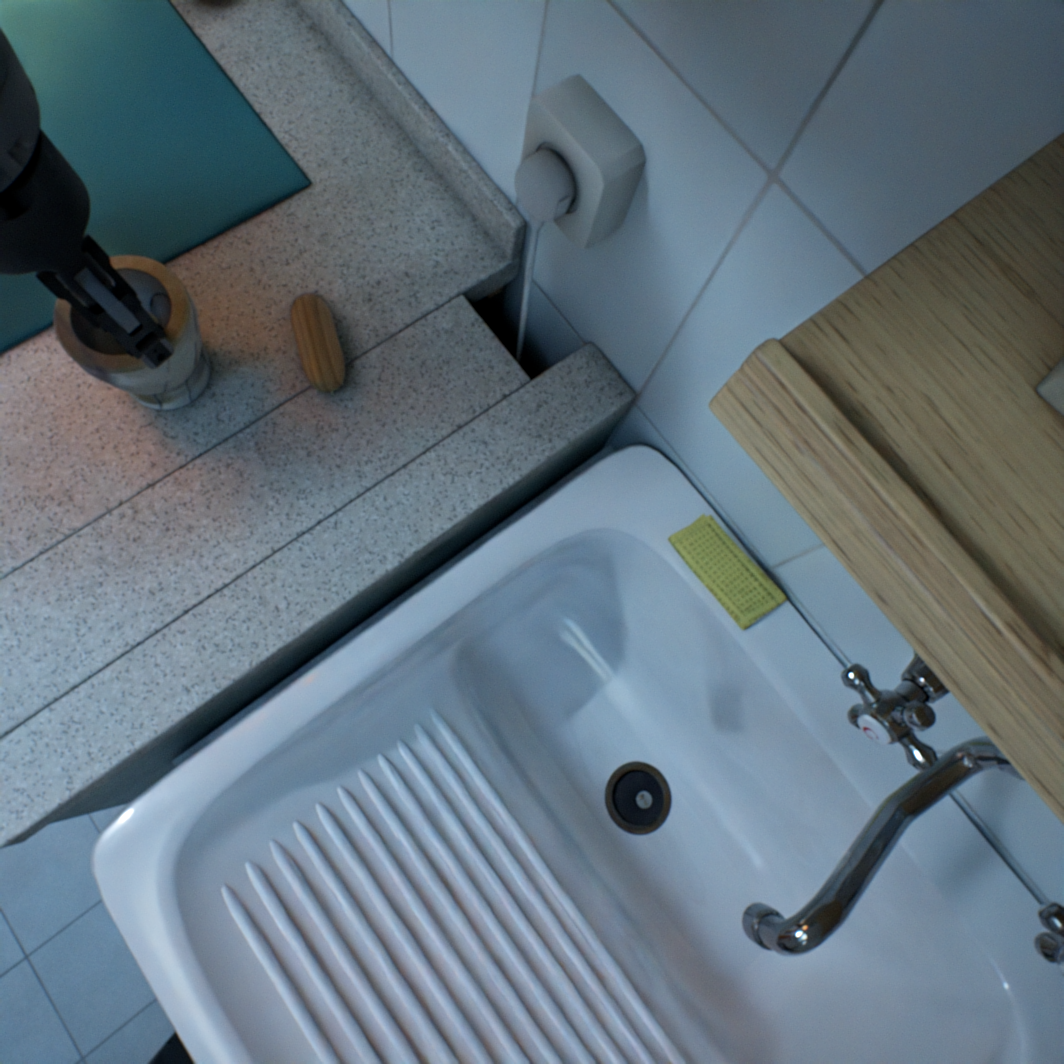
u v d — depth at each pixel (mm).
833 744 622
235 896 574
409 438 641
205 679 571
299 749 631
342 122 726
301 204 696
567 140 477
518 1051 609
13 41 711
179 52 726
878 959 752
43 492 599
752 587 641
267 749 581
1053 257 206
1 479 598
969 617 168
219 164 694
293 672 714
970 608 166
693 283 517
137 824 556
